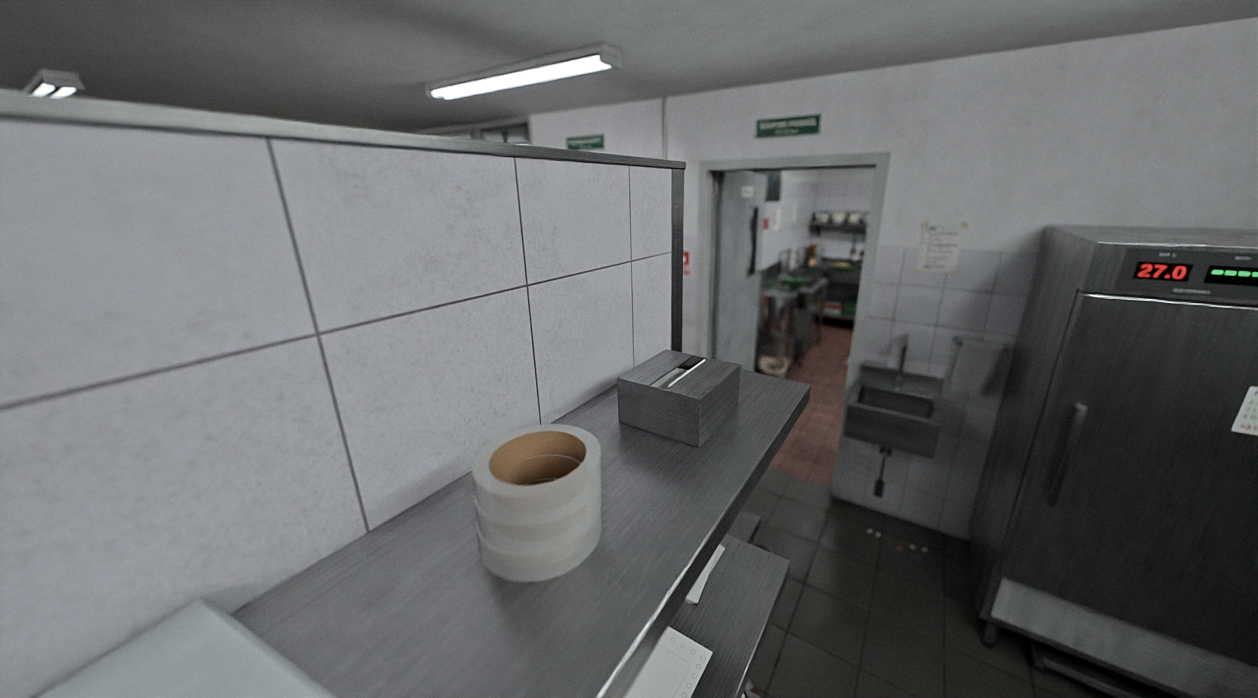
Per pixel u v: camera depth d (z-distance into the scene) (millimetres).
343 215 321
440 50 1815
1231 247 1175
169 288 253
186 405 266
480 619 293
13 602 224
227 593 298
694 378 520
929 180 2141
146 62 1946
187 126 246
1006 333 2134
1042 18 1526
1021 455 1677
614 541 357
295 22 1507
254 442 297
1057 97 1834
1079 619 1653
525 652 272
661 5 1393
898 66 2090
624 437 508
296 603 305
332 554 347
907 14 1481
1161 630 1471
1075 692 1725
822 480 2996
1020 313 2085
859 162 2271
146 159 238
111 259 233
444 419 419
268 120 275
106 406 240
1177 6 1434
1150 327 1297
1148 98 1703
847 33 1657
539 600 306
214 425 279
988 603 1822
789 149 2444
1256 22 1528
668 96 2731
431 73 2163
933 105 2058
